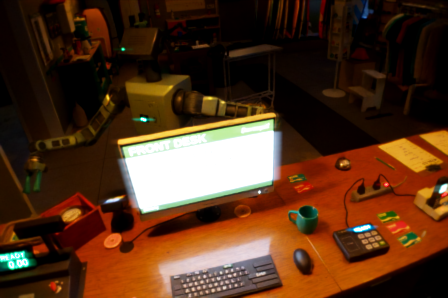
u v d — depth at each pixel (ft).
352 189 4.307
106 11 22.333
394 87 13.831
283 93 15.932
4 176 7.213
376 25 22.192
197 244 3.625
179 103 4.274
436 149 5.047
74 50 15.343
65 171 10.693
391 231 3.544
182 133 3.105
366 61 14.685
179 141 3.137
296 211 3.665
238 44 26.768
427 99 11.841
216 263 3.362
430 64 9.320
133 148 3.033
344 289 2.943
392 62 10.989
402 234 3.486
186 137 3.136
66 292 2.849
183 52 14.698
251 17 27.071
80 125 13.986
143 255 3.518
